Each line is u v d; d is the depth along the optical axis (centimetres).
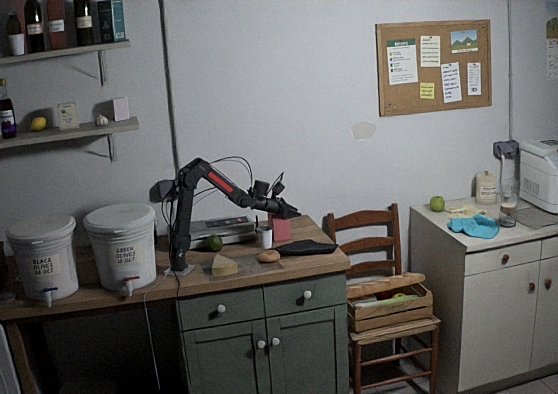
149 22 283.0
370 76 313.7
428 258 321.8
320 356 279.0
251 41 296.0
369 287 308.8
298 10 297.2
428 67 318.4
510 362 307.4
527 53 330.8
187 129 299.6
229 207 314.0
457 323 297.7
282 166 315.0
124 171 297.6
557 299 304.4
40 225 247.2
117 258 247.0
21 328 279.0
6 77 273.7
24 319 244.4
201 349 264.8
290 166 315.9
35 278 241.9
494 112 334.8
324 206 325.4
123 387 325.5
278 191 274.5
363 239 329.3
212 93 298.1
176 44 288.4
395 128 323.7
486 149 339.2
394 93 317.7
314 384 282.2
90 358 317.1
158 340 323.2
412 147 328.5
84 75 282.1
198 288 254.4
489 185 327.3
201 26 288.9
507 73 330.9
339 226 324.8
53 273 242.8
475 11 317.7
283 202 282.9
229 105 301.4
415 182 334.0
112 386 299.6
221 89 298.6
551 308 304.9
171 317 321.6
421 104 322.6
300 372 278.8
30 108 279.9
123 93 288.4
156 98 292.6
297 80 305.8
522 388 317.0
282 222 289.9
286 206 274.4
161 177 302.5
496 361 304.8
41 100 280.2
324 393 284.7
